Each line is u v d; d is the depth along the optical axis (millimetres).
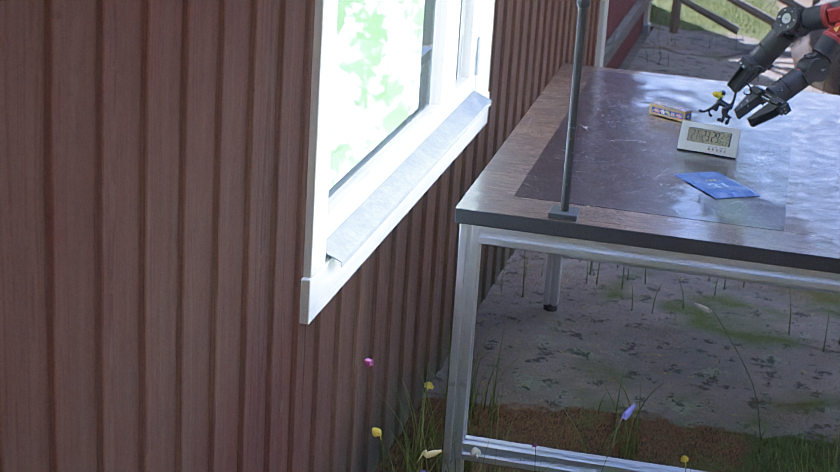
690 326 4987
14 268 1954
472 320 3544
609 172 3779
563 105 4354
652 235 3379
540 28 5434
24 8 1884
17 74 1891
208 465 2759
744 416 4383
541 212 3466
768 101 4007
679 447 4181
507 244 3471
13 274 1926
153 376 2423
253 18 2657
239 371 2858
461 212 3463
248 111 2708
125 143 2233
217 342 2686
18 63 1889
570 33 6135
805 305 5217
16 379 1971
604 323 4971
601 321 4985
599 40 6931
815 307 5205
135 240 2316
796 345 4888
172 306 2496
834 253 3326
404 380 4126
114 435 2303
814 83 8183
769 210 3577
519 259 5474
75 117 2064
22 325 1996
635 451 4133
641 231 3386
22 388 2018
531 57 5410
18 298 1975
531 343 4787
